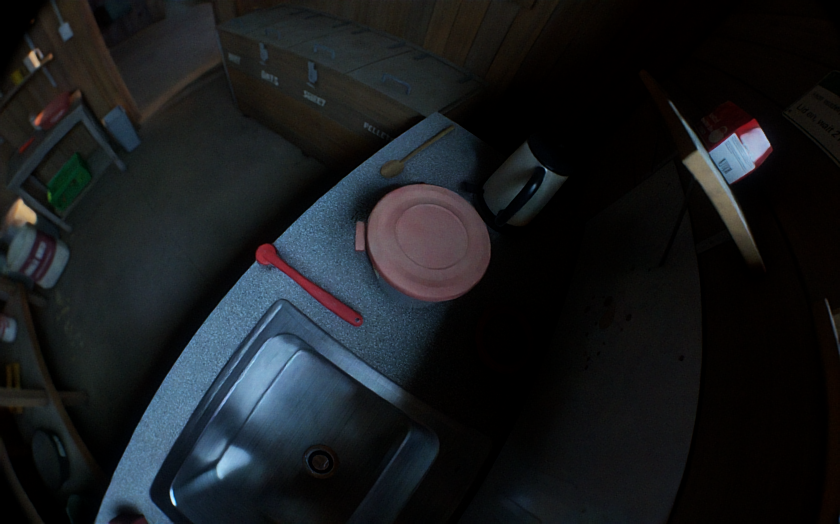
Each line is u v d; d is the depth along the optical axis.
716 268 0.229
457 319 0.500
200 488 0.284
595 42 0.698
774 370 0.100
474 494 0.380
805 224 0.099
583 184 0.976
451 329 0.489
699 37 0.401
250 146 1.464
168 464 0.228
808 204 0.095
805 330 0.080
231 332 0.364
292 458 0.441
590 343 0.413
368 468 0.483
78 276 0.714
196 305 1.043
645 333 0.304
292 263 0.442
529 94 1.073
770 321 0.125
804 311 0.086
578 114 1.012
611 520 0.160
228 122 1.475
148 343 0.862
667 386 0.219
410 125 0.915
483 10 0.816
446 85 0.965
